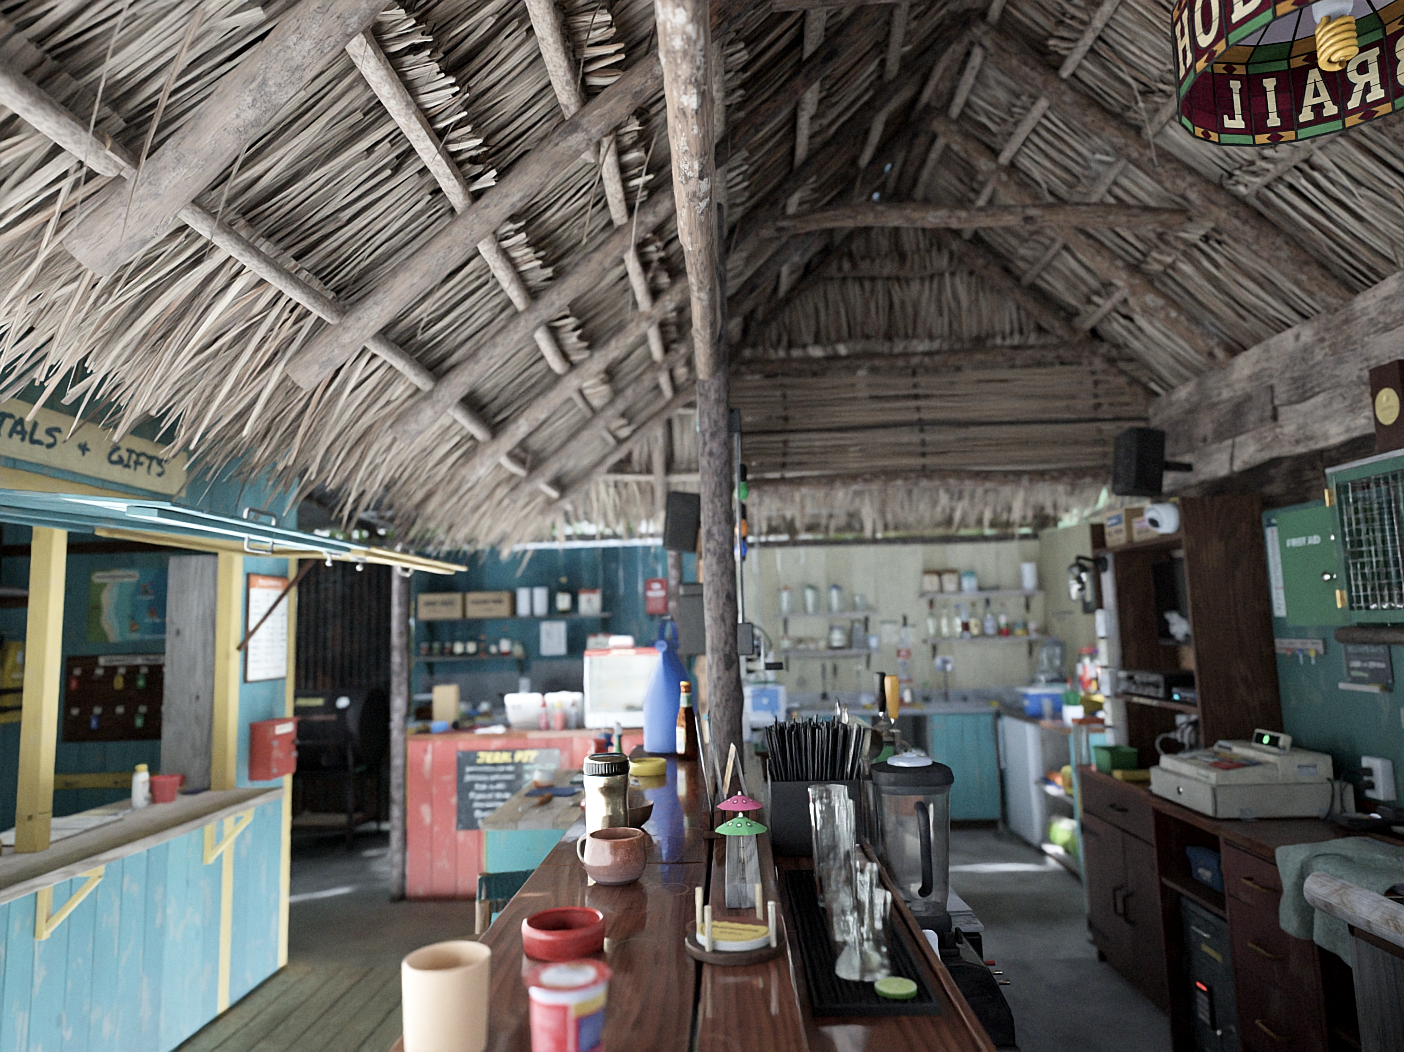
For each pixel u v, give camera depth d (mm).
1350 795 2819
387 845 6656
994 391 4397
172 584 3963
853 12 2444
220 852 3734
